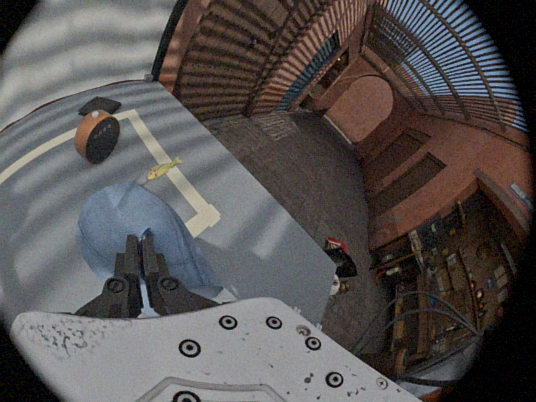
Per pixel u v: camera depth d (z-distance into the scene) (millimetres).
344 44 2236
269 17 931
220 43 949
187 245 116
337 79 4773
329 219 1995
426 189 1711
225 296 240
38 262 75
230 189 383
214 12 640
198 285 100
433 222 1349
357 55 3656
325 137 4497
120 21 187
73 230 149
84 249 110
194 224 289
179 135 392
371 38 2442
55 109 182
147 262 66
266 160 1949
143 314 156
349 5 998
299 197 1887
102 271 116
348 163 4419
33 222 92
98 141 197
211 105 1611
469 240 843
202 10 529
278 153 2215
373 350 1023
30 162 109
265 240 353
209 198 339
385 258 1858
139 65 386
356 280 1617
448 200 1124
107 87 330
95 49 196
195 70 1044
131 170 269
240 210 365
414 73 1928
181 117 435
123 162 266
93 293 126
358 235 2259
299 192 1946
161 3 223
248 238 334
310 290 332
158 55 388
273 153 2138
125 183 158
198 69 1057
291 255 366
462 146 1057
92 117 171
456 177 1086
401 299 1556
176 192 304
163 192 288
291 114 3849
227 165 424
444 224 1215
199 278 104
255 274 293
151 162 306
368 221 2875
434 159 1825
